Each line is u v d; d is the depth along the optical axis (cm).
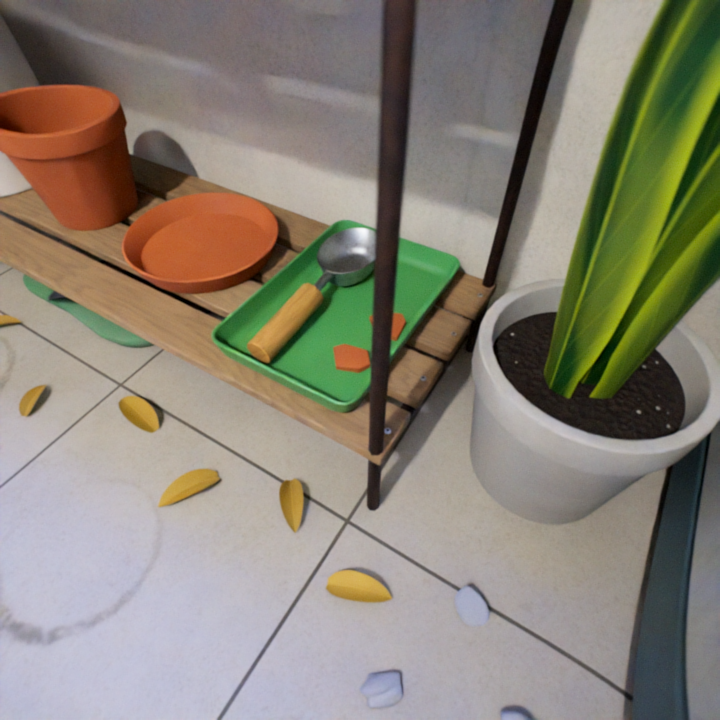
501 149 42.4
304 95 49.5
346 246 52.0
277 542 42.8
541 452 33.3
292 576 40.9
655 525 43.3
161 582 40.7
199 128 60.8
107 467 47.8
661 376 37.3
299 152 54.7
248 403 52.7
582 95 36.4
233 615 39.0
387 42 16.4
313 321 46.2
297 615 38.9
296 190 58.8
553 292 41.0
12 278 67.2
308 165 55.2
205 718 34.6
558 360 33.9
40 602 39.8
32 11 63.8
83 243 55.5
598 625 38.2
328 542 42.7
